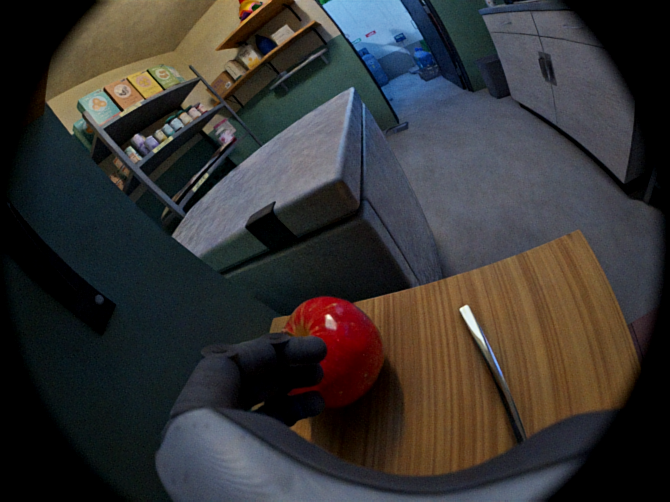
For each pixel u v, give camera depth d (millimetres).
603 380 54
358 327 131
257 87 2222
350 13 3187
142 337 140
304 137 523
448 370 130
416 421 119
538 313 112
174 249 193
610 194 576
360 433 132
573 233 118
